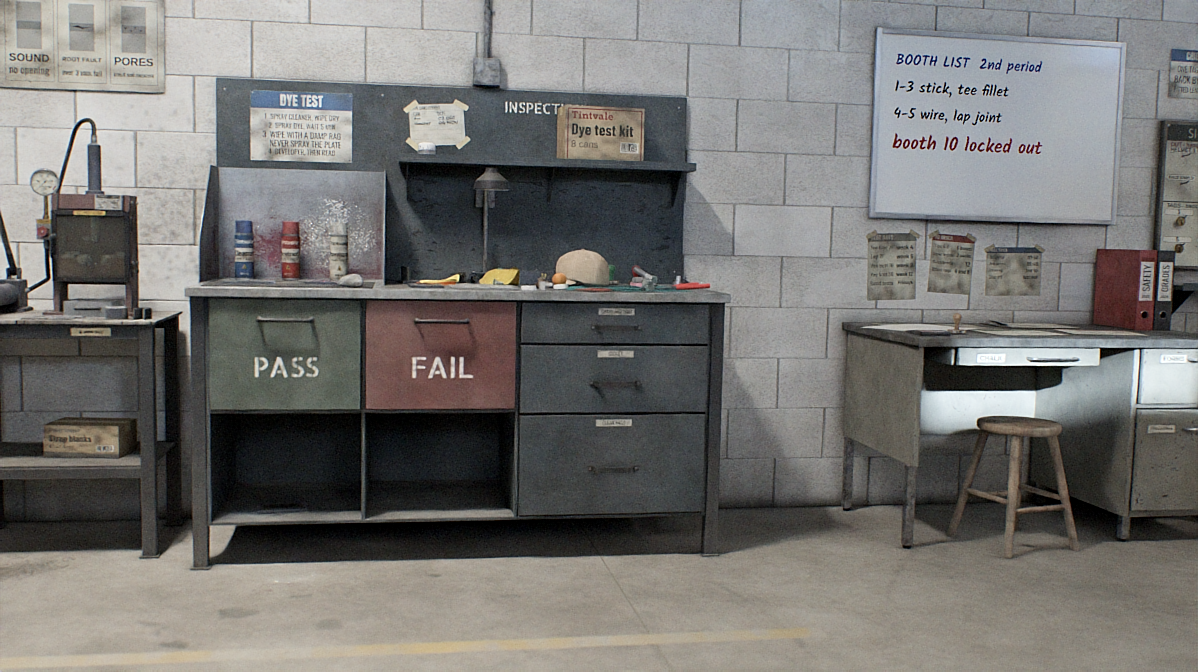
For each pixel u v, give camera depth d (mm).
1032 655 3064
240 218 4202
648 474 3887
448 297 3694
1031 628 3281
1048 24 4711
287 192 4222
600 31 4394
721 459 4646
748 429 4653
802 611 3394
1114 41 4770
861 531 4346
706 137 4506
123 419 3977
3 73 4032
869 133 4621
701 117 4495
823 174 4604
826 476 4731
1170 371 4178
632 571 3764
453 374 3738
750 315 4607
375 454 4317
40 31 4040
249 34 4172
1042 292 4822
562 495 3842
